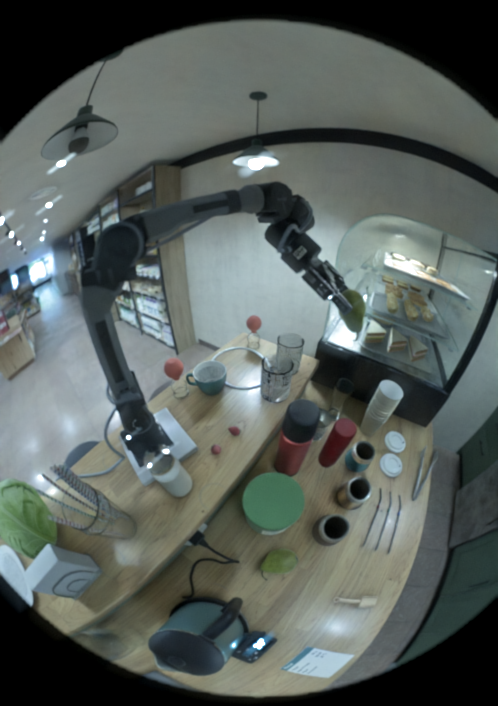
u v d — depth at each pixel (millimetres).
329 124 659
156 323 2486
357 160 784
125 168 1161
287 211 313
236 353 730
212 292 2070
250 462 426
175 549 252
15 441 1052
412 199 748
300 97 416
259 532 380
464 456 1099
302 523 412
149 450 289
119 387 283
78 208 1888
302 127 769
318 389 805
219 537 379
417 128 341
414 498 404
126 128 489
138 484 344
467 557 338
